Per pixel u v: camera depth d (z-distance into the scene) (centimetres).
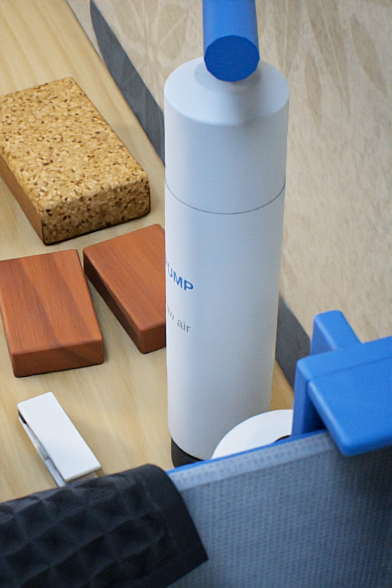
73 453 61.0
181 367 56.2
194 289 52.6
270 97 47.4
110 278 68.8
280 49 61.6
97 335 65.9
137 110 89.7
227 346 54.2
